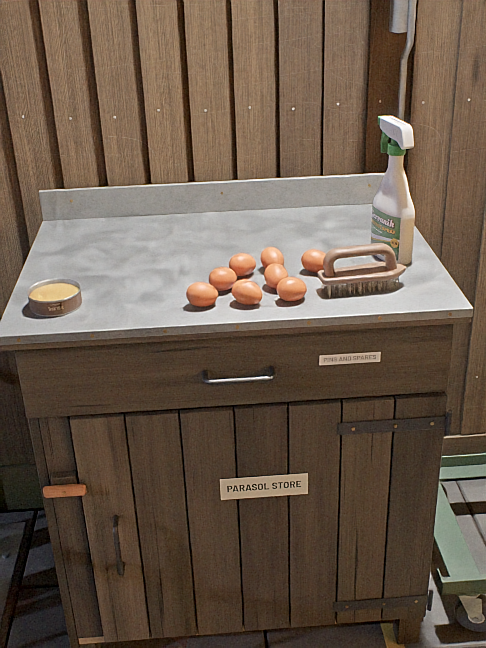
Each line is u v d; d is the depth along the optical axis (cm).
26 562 213.5
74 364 143.6
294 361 146.6
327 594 173.8
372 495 162.3
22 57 175.8
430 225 201.1
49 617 196.3
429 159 193.1
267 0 174.4
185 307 145.8
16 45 174.5
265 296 148.9
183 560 166.5
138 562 165.8
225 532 163.8
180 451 154.0
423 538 168.5
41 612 197.8
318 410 151.9
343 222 180.8
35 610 198.4
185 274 158.5
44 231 181.2
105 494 157.2
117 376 145.3
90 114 182.8
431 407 153.5
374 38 179.0
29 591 203.9
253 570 169.2
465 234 202.8
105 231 180.1
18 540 219.1
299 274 157.0
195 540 164.2
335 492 161.2
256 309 144.3
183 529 162.7
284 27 176.5
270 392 149.3
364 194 189.8
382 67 182.2
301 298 147.7
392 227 156.0
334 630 190.5
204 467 156.0
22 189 188.7
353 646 186.3
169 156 188.1
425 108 187.2
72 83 179.1
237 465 156.6
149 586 169.1
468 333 216.4
